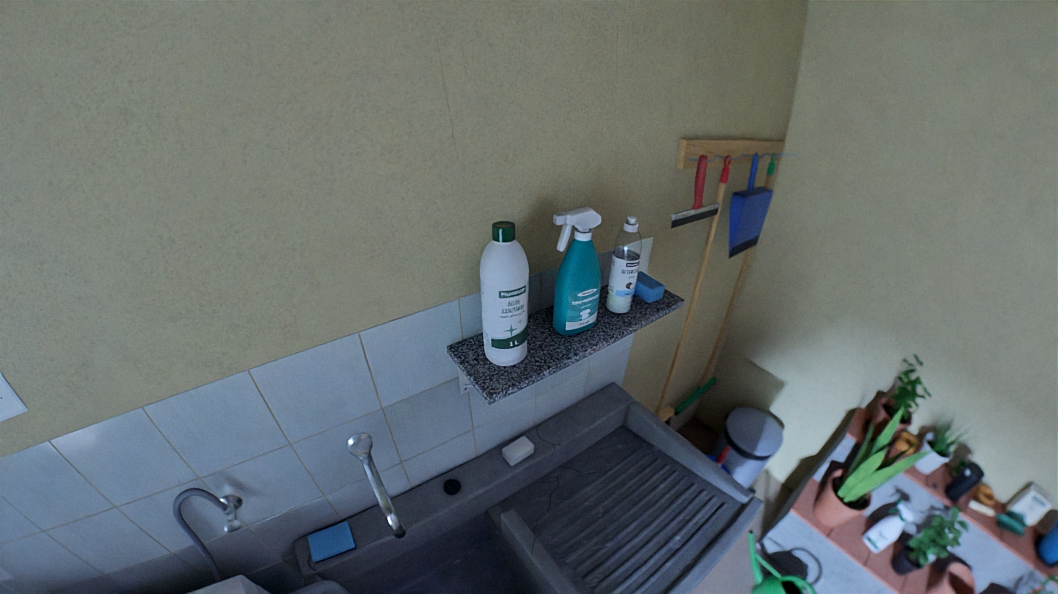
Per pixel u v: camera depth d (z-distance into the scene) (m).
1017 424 0.703
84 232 0.304
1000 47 0.523
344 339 0.610
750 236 1.179
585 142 0.720
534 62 0.576
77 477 0.375
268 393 0.562
